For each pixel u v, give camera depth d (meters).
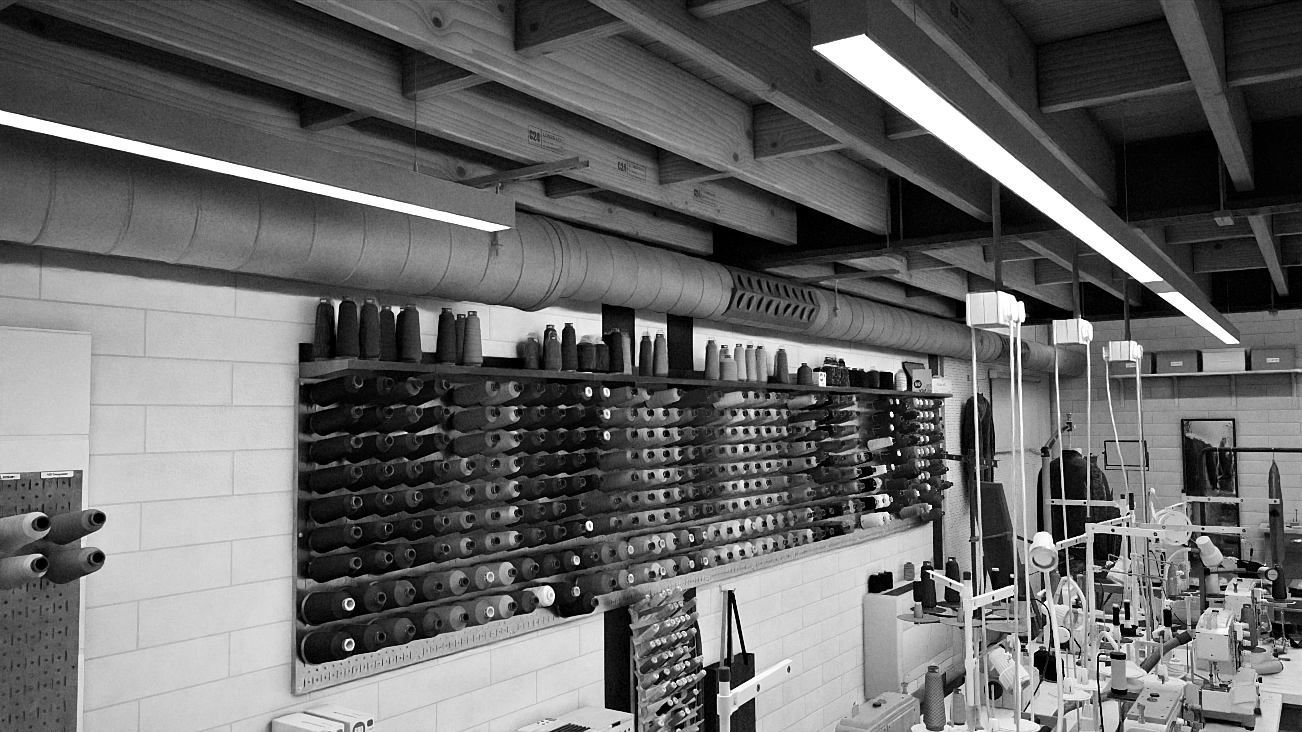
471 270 2.612
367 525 2.585
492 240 2.648
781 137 2.664
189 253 2.026
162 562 2.264
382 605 2.596
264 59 1.882
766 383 4.314
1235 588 4.282
